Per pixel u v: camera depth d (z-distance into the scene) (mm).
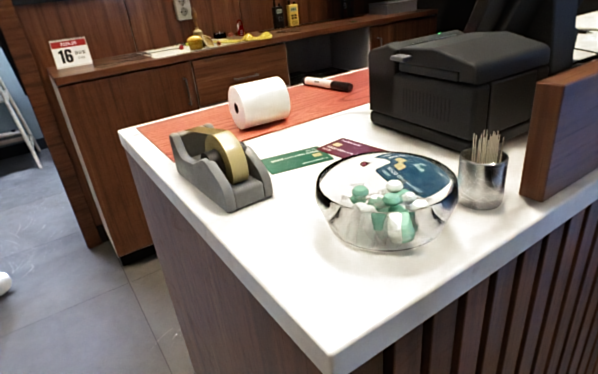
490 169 371
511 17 676
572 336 620
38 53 1715
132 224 1813
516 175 447
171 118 765
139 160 636
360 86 845
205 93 1805
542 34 715
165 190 535
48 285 1847
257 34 2079
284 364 353
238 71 1858
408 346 340
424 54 502
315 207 426
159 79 1675
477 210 392
